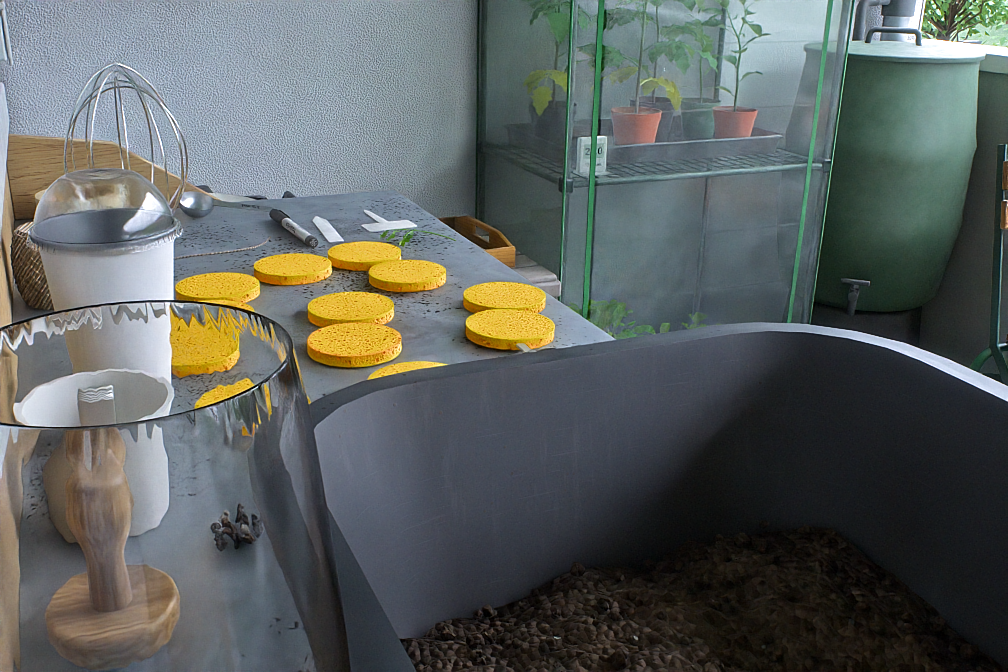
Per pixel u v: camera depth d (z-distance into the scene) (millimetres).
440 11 2304
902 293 2519
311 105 2257
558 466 453
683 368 471
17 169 1165
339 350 794
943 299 2813
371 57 2275
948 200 2446
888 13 2732
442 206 2468
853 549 469
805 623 422
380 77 2299
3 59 1365
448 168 2441
